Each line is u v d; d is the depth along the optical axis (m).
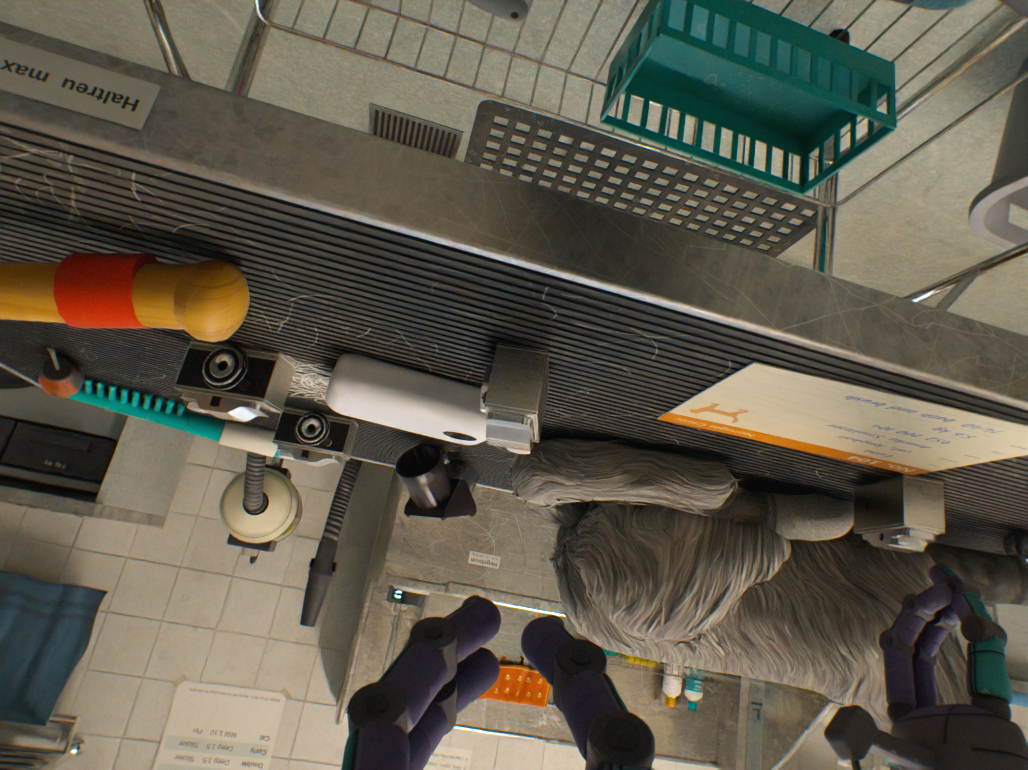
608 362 0.290
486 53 1.203
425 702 0.140
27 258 0.296
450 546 1.573
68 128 0.187
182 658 1.927
